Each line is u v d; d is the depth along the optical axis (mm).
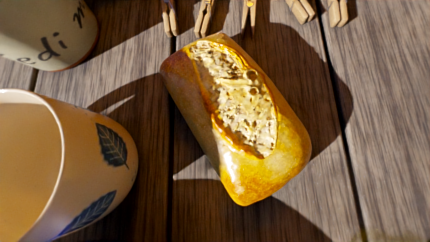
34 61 174
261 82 141
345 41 183
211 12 195
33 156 152
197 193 160
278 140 125
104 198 120
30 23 143
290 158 124
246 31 195
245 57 149
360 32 184
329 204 149
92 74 198
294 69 180
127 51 202
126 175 138
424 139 155
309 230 146
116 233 157
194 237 152
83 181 100
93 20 199
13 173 139
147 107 184
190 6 209
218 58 146
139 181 167
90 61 203
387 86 168
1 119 122
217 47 149
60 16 159
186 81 142
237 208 154
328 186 153
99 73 198
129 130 179
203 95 135
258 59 186
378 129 160
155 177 166
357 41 182
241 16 200
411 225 141
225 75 140
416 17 183
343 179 153
